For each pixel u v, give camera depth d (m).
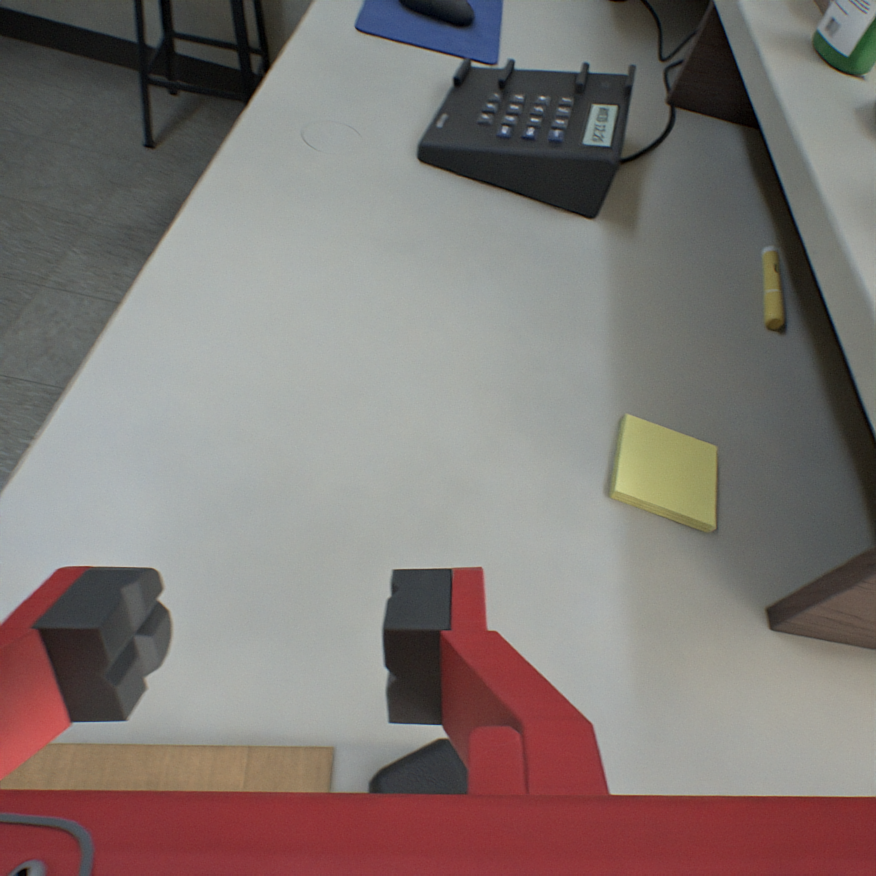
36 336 1.529
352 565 0.378
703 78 0.811
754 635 0.405
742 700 0.378
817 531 0.466
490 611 0.379
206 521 0.376
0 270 1.625
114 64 2.270
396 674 0.087
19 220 1.739
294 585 0.364
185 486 0.386
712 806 0.051
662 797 0.052
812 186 0.458
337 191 0.589
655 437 0.475
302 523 0.387
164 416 0.412
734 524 0.454
